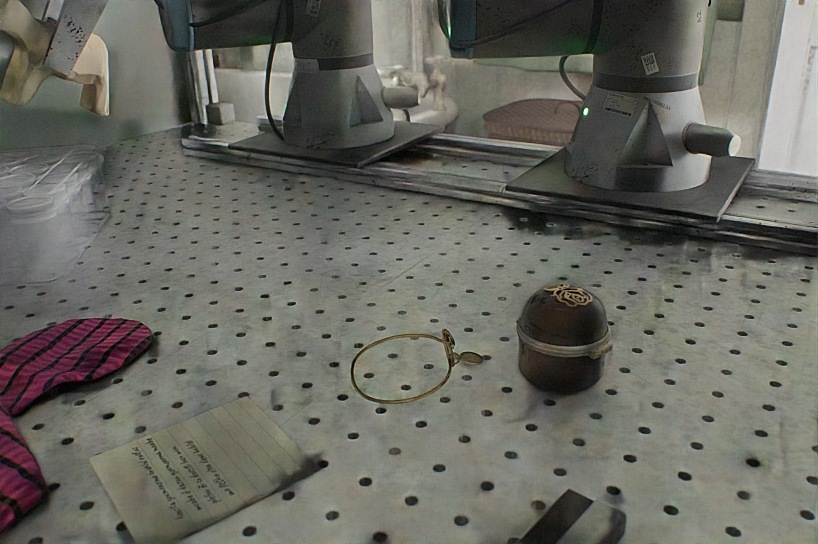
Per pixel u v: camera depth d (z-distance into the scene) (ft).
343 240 2.006
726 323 1.509
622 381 1.325
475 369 1.379
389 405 1.281
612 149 2.029
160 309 1.664
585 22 1.902
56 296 1.737
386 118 2.652
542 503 1.051
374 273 1.798
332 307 1.636
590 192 2.043
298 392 1.328
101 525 1.035
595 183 2.085
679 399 1.268
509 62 6.793
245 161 2.737
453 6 1.880
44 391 1.312
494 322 1.547
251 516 1.041
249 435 1.212
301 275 1.801
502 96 7.267
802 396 1.264
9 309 1.681
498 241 1.962
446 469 1.120
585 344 1.249
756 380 1.314
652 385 1.310
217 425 1.240
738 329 1.485
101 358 1.425
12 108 2.719
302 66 2.563
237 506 1.058
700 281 1.696
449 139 2.737
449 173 2.328
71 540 1.010
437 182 2.314
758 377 1.323
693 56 1.966
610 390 1.306
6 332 1.578
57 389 1.371
